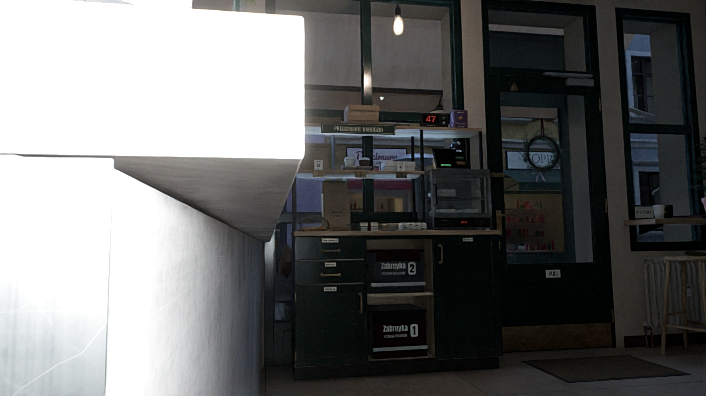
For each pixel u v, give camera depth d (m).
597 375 3.006
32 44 0.121
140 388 0.156
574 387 2.785
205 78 0.128
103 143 0.122
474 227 3.283
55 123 0.120
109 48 0.124
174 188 0.195
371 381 2.958
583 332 3.755
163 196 0.189
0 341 0.114
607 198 3.897
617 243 3.875
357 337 3.016
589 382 2.882
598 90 3.980
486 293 3.190
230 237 0.523
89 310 0.118
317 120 3.325
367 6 3.711
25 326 0.115
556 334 3.716
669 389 2.728
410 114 3.686
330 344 2.990
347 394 2.706
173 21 0.128
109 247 0.120
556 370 3.134
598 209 3.876
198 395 0.286
